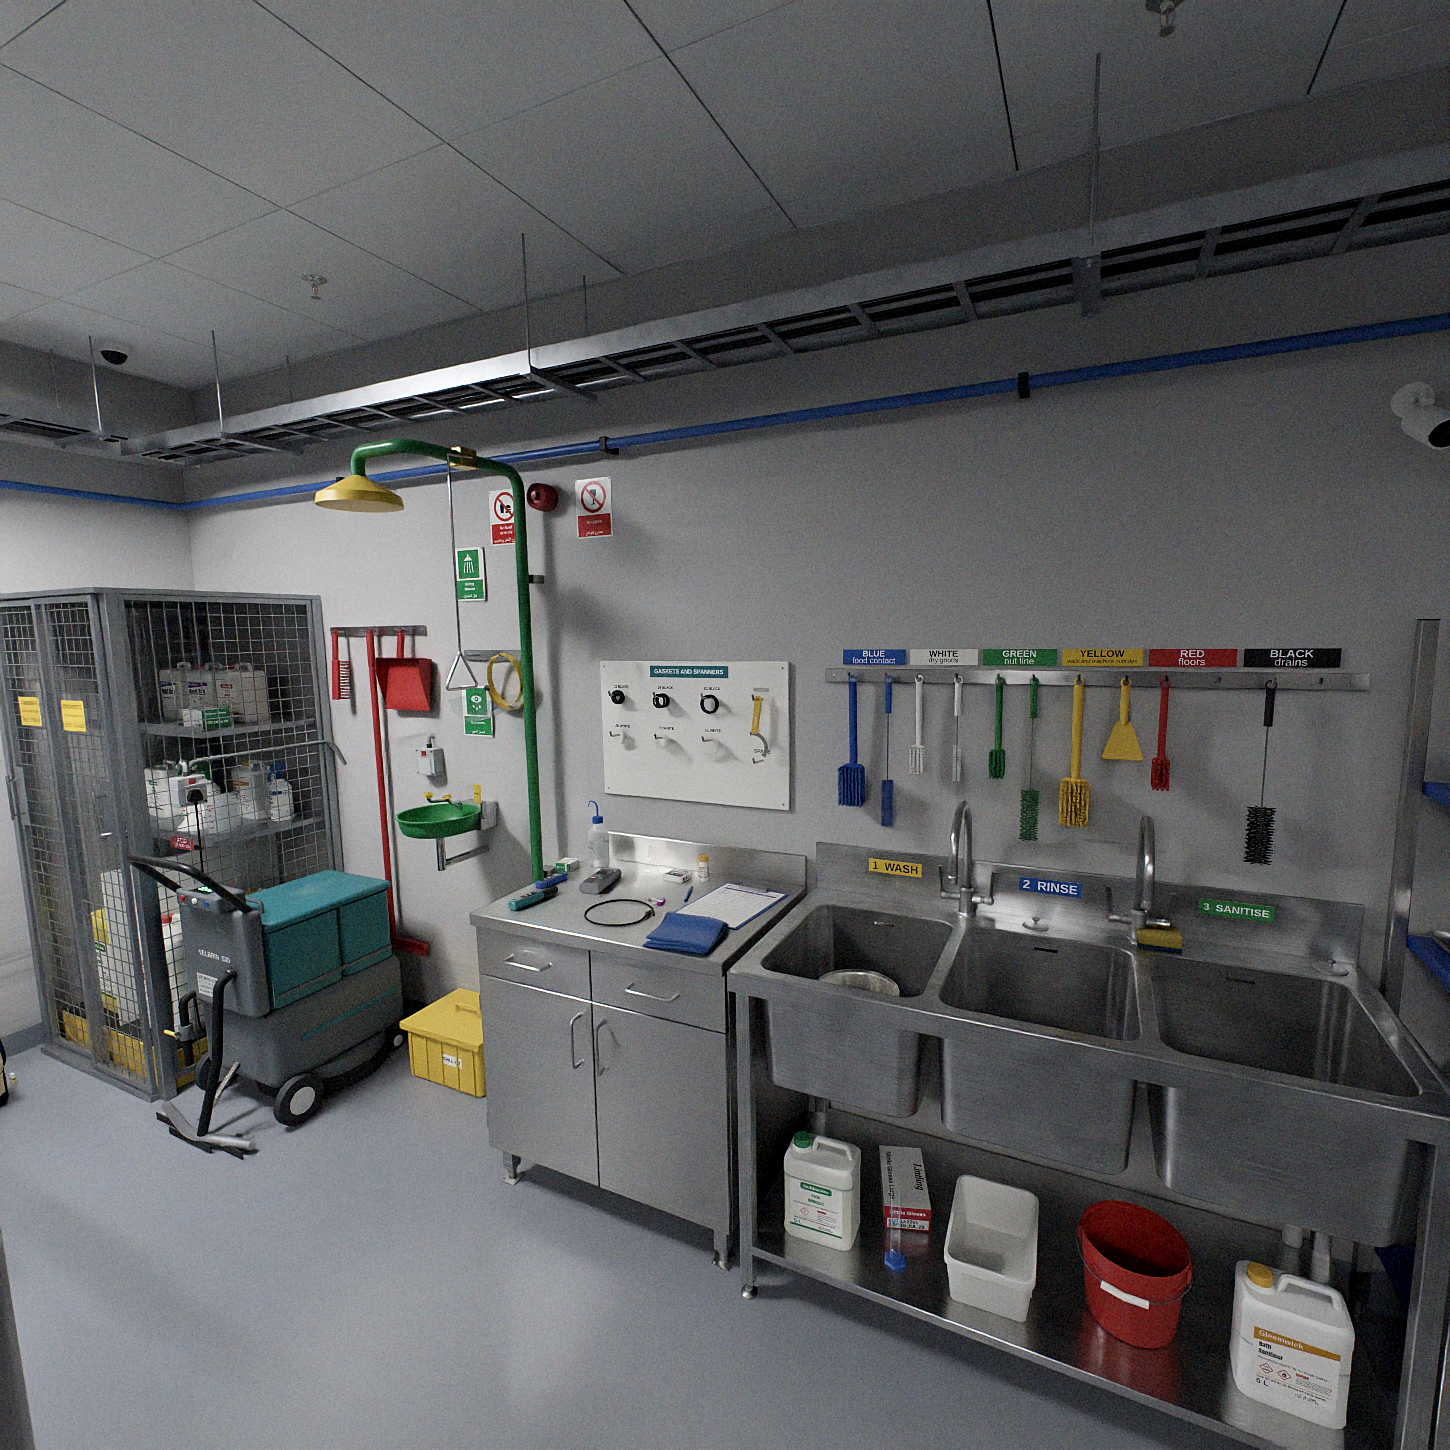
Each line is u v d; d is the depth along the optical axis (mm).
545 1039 2169
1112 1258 1797
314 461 3178
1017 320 1957
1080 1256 1690
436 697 3036
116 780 2639
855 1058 1743
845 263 2129
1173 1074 1408
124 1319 1899
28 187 1902
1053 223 1895
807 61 1519
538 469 2679
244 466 3380
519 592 2652
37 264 2293
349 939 2866
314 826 3300
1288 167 1683
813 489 2250
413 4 1367
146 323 2734
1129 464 1887
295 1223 2201
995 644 2079
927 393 2006
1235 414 1781
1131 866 1998
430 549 2952
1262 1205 1416
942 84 1589
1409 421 1559
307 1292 1969
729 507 2376
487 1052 2281
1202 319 1786
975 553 2072
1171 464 1849
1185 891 1934
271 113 1647
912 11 1400
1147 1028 1524
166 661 3557
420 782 3137
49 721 2777
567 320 2550
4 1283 160
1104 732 1987
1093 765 2008
